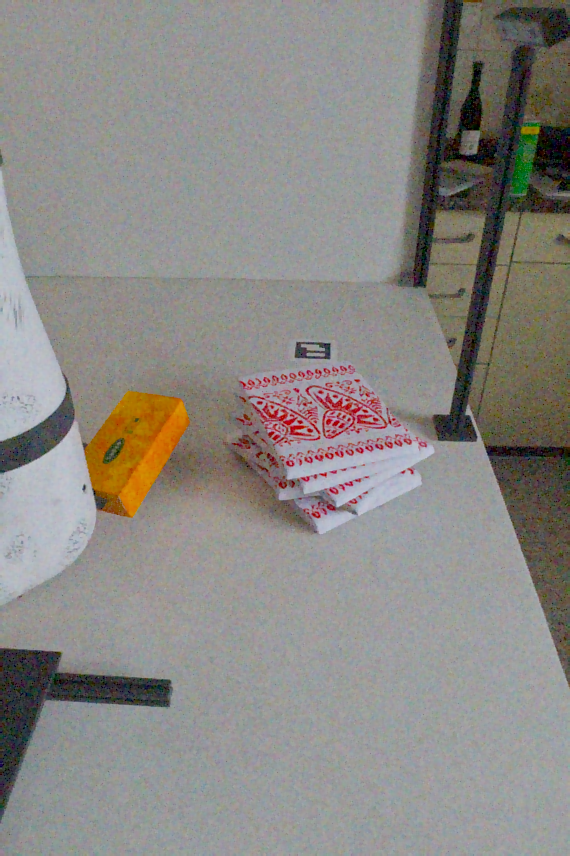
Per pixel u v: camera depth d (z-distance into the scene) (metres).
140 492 0.770
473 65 1.761
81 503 0.484
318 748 0.556
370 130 1.276
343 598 0.699
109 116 1.280
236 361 1.149
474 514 0.813
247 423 0.854
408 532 0.786
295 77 1.224
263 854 0.483
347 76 1.218
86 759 0.545
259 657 0.635
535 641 0.650
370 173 1.327
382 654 0.639
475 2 1.767
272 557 0.750
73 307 1.348
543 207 1.520
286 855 0.483
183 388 1.070
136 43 1.198
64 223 1.419
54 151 1.326
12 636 0.652
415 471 0.843
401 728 0.572
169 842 0.490
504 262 1.647
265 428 0.795
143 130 1.295
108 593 0.702
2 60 1.222
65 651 0.638
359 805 0.515
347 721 0.578
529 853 0.481
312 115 1.264
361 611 0.684
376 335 1.239
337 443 0.774
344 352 1.180
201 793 0.523
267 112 1.265
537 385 1.869
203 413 1.006
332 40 1.182
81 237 1.437
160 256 1.457
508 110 0.693
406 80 1.217
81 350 1.184
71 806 0.511
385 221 1.386
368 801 0.518
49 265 1.481
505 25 0.682
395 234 1.402
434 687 0.607
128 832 0.495
